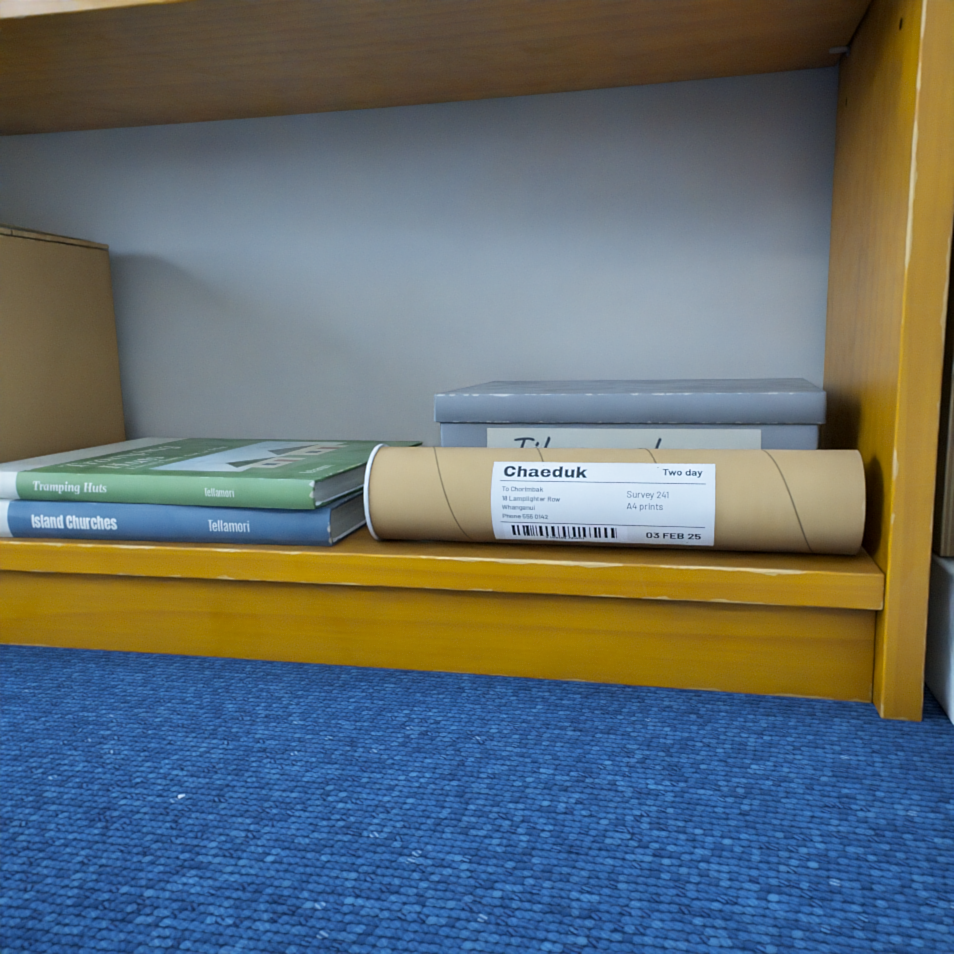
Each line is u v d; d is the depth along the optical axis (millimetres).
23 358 672
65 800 393
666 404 532
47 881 335
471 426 569
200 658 562
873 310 488
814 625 474
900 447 432
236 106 695
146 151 775
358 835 359
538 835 356
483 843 351
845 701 477
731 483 467
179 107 696
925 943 292
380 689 505
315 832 362
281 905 317
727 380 648
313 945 296
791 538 466
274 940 299
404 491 507
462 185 717
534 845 349
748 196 670
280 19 509
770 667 483
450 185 719
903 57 435
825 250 664
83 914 315
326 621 541
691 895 317
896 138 444
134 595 569
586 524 487
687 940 294
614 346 710
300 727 459
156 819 375
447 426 574
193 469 566
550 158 698
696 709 470
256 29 525
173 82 629
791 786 390
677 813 370
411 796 388
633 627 497
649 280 696
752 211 671
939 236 414
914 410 428
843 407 574
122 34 531
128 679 531
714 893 318
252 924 307
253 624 552
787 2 503
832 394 619
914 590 441
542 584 487
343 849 349
